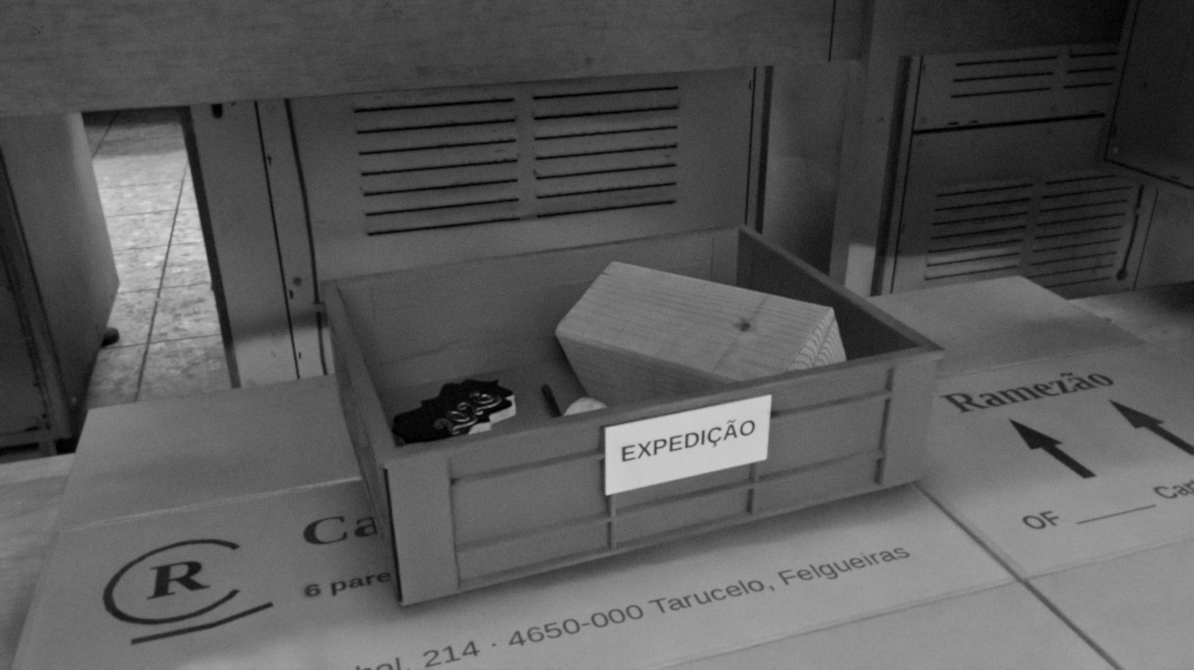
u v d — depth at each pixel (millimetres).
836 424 698
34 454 1244
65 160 1357
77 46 881
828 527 706
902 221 1397
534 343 906
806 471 697
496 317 881
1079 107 1410
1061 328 1009
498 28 987
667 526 679
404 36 963
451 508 603
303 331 1150
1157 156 1066
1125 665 582
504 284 871
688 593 642
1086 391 886
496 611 628
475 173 1135
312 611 629
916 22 1128
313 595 643
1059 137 1421
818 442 699
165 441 821
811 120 1540
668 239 912
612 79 1140
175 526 713
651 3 1025
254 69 934
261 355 1147
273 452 804
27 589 743
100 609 633
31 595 737
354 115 1068
